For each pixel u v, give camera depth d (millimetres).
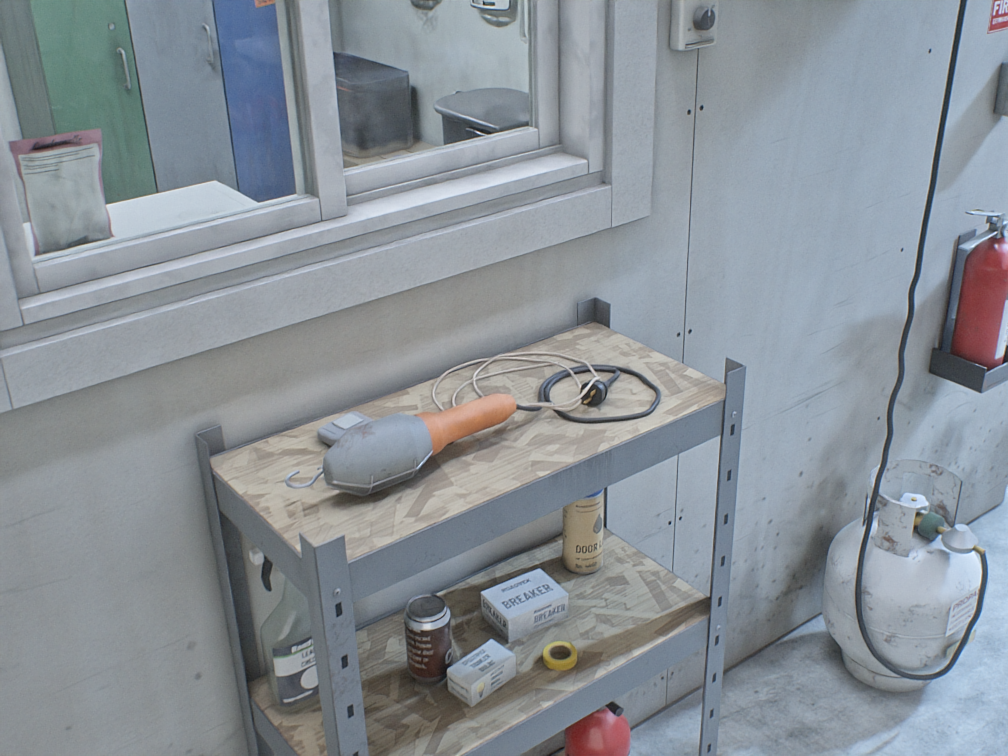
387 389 1678
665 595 1845
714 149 1911
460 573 1908
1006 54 2324
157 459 1491
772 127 1978
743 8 1836
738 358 2151
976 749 2310
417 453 1422
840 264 2239
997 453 2936
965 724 2370
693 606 1819
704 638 1812
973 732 2350
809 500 2478
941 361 2542
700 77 1833
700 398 1625
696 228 1954
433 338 1695
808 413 2357
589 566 1893
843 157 2126
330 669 1348
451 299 1689
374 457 1390
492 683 1653
